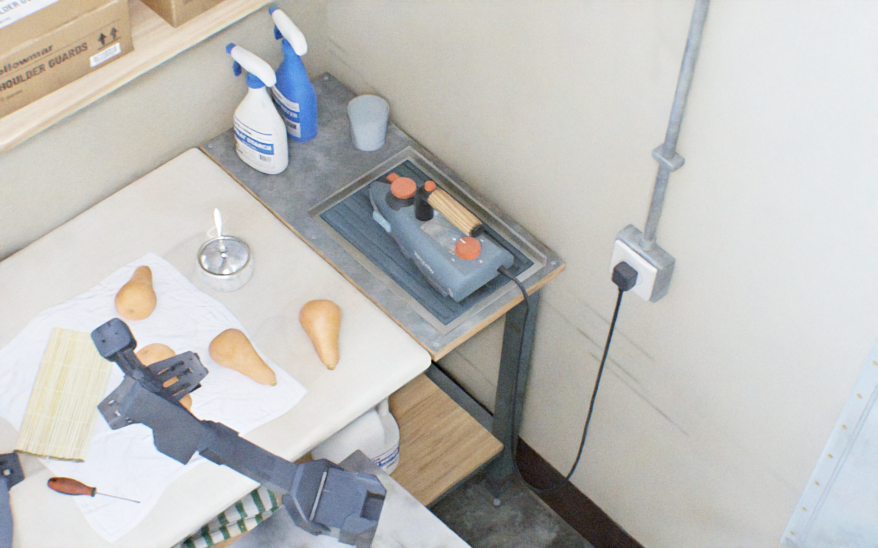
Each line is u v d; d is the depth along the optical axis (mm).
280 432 2577
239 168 2920
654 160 2456
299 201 2877
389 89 2962
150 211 2839
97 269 2761
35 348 2661
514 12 2511
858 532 2505
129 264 2768
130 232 2810
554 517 3475
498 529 3456
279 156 2873
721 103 2252
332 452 3103
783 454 2655
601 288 2798
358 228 2827
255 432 2576
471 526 3459
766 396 2595
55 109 2262
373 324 2706
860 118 2049
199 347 2670
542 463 3385
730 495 2869
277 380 2635
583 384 3053
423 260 2741
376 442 3094
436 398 3354
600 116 2498
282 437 2572
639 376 2873
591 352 2957
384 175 2905
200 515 2490
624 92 2413
